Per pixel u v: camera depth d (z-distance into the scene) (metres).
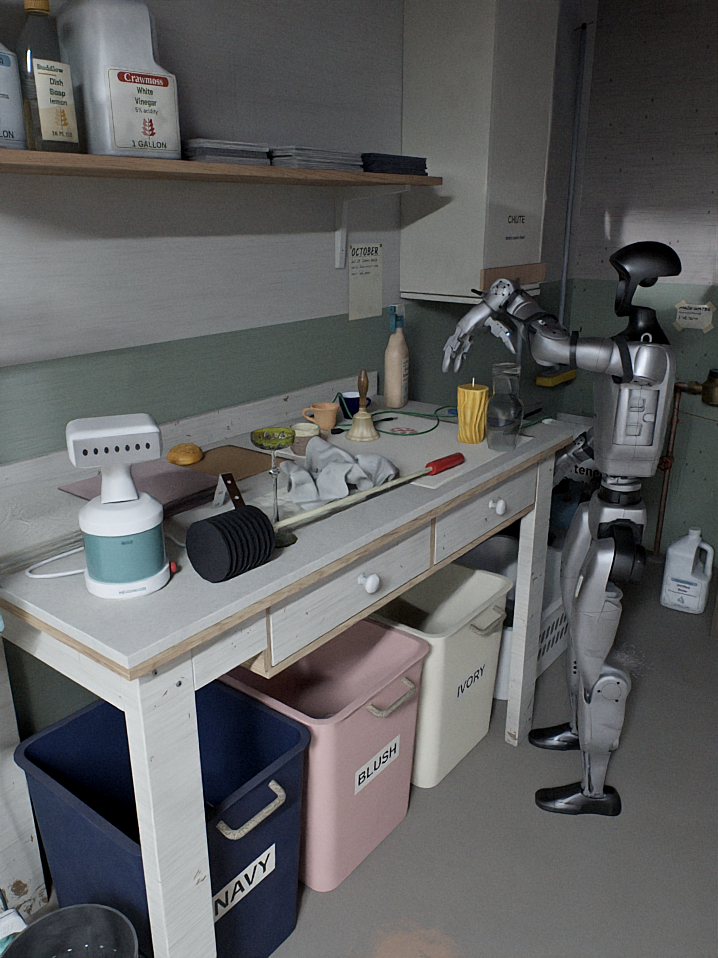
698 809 1.876
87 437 0.952
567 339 1.498
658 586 2.997
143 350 1.593
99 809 1.559
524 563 1.926
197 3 1.528
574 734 2.074
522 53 2.010
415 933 1.554
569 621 1.963
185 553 1.188
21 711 1.537
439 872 1.697
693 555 2.728
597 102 2.977
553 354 1.496
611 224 3.063
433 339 2.457
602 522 1.708
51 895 1.641
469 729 2.033
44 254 1.383
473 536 1.633
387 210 2.137
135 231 1.521
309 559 1.167
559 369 3.146
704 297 2.922
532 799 1.909
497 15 1.883
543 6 2.046
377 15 1.946
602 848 1.761
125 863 1.220
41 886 1.600
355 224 2.042
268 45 1.690
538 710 2.250
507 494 1.725
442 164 2.064
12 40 1.266
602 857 1.737
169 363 1.652
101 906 1.193
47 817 1.376
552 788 1.907
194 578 1.106
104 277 1.488
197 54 1.551
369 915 1.594
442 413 2.017
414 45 2.025
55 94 1.145
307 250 1.918
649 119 2.879
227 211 1.693
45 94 1.133
